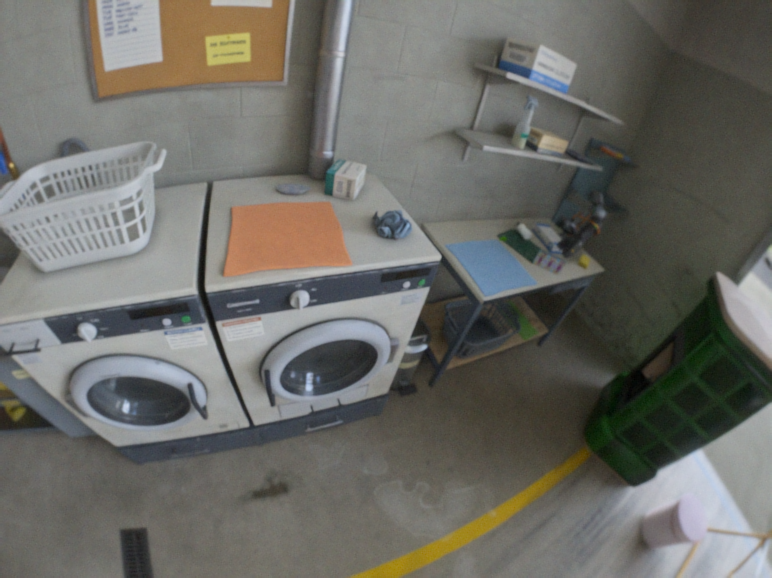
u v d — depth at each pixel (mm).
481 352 1956
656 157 1808
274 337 929
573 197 2030
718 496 1360
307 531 1205
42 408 886
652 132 1783
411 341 1631
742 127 1131
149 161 686
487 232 1809
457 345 1641
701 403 1076
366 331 1018
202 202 966
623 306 2301
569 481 1537
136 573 821
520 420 1845
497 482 1520
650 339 2067
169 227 839
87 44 575
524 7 1026
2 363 662
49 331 554
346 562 1123
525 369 2171
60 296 565
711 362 1008
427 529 1294
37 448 1019
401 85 1158
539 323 2301
